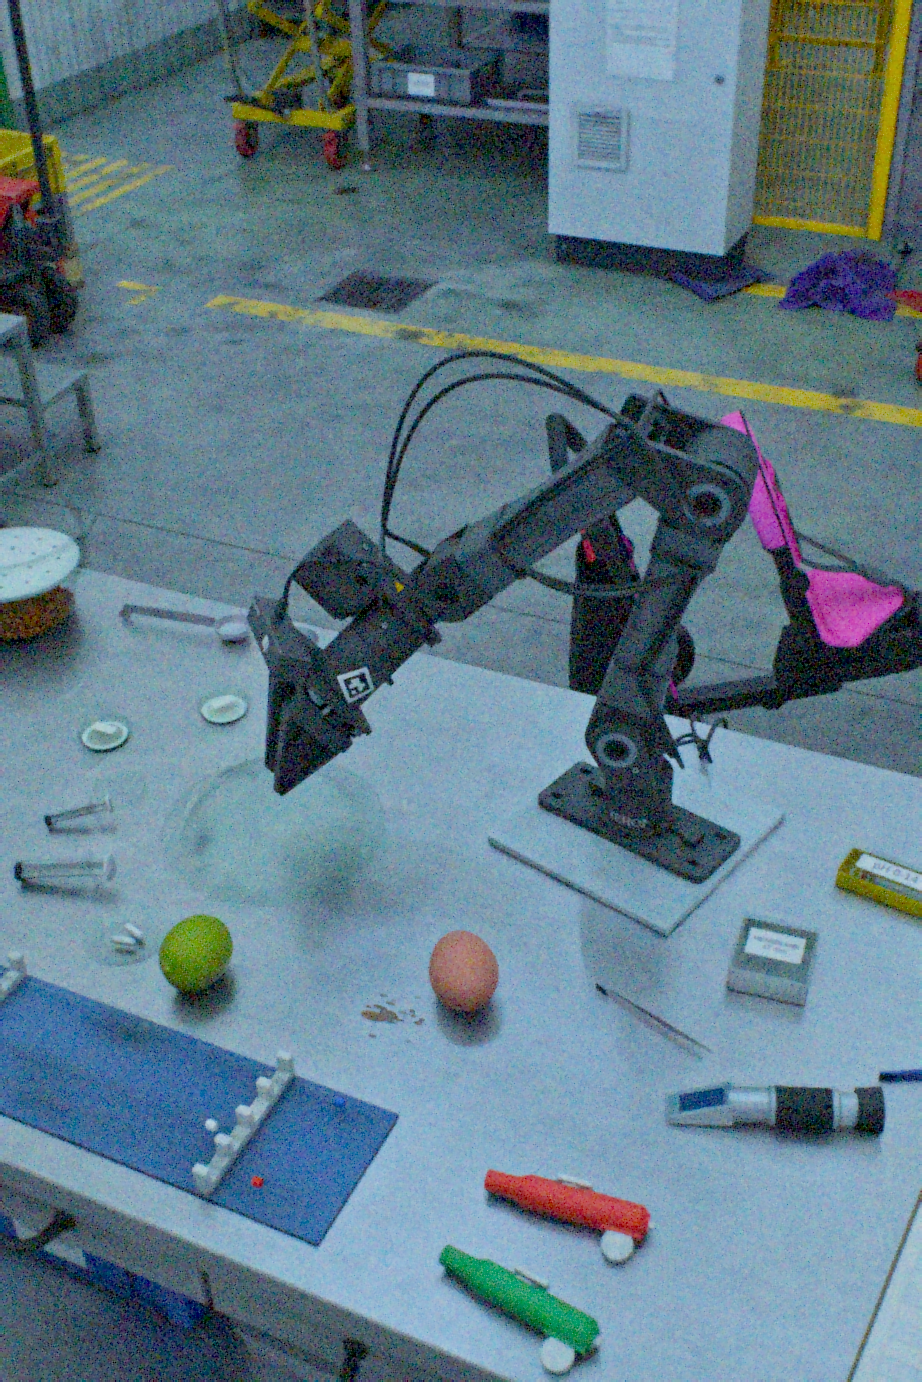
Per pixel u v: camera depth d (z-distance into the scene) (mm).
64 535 1830
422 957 1358
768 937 1323
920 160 4667
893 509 3682
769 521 2520
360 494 3820
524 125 6312
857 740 2967
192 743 1618
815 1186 1155
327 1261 1116
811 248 5091
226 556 3596
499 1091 1236
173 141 6275
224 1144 1167
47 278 4593
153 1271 1255
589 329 4604
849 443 3963
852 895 1405
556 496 1241
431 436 4065
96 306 4865
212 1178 1161
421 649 3262
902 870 1397
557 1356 1041
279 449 4030
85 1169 1187
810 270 4740
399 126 6352
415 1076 1251
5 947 1383
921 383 4237
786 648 2797
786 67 6914
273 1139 1200
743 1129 1199
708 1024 1286
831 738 2975
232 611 1823
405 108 5677
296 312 4776
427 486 3843
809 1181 1159
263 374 4412
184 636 1783
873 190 4783
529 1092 1234
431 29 7684
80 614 1827
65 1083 1251
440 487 3837
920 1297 1074
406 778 1561
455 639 3289
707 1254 1112
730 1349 1052
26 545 1813
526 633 3299
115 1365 1724
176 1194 1166
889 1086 1229
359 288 4948
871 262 4957
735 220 4811
